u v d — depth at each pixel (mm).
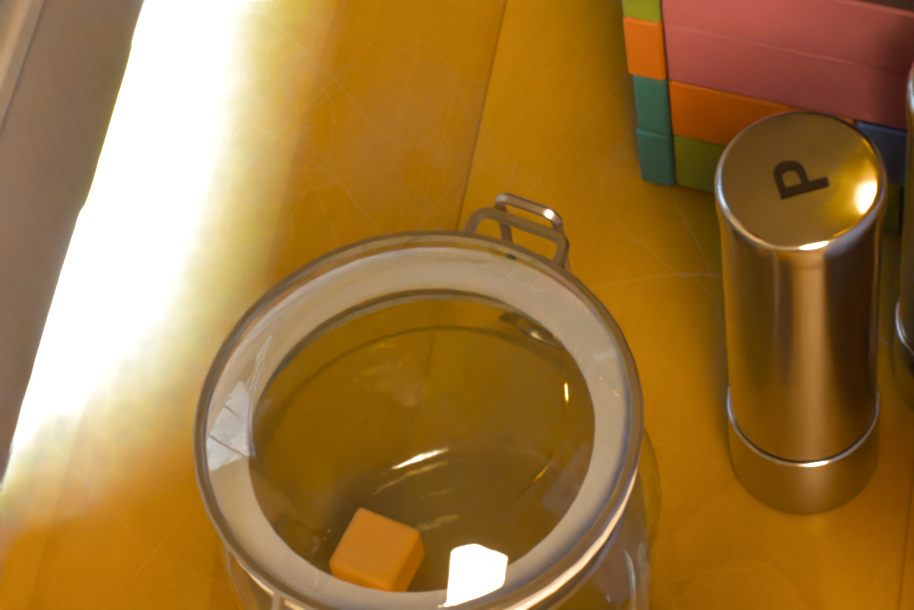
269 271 661
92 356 654
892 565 602
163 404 645
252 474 533
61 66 1189
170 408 644
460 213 664
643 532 613
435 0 699
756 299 539
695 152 645
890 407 623
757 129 531
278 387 541
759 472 601
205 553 623
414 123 679
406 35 694
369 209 667
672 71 620
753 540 609
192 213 673
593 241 655
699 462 621
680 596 604
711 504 615
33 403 652
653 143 646
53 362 657
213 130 685
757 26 593
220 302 658
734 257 533
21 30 1100
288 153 679
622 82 679
